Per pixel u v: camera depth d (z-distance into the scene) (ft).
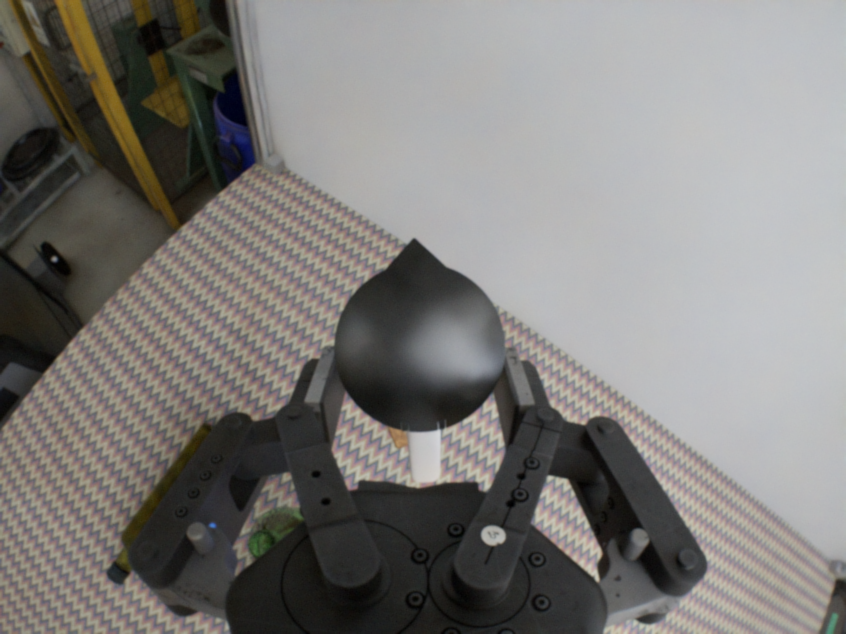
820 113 0.694
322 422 0.442
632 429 2.184
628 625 1.720
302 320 2.192
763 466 1.841
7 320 2.161
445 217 2.069
